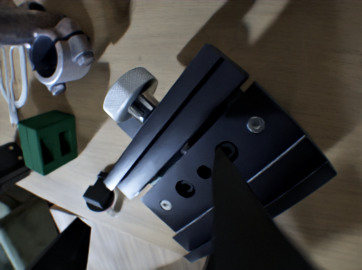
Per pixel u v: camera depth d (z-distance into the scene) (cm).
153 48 16.2
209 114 10.9
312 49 12.2
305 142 9.5
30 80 22.8
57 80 16.2
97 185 21.2
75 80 20.2
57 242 9.0
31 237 147.7
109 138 21.0
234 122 11.2
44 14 15.5
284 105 14.1
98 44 17.8
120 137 20.5
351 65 11.5
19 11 13.4
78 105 21.1
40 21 15.0
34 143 18.2
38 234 154.3
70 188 26.8
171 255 36.5
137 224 24.1
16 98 25.1
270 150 10.9
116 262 44.6
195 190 13.6
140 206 22.8
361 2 10.0
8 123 27.9
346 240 15.5
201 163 12.7
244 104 10.6
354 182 13.8
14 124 27.3
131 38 16.5
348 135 13.0
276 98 14.2
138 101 12.8
